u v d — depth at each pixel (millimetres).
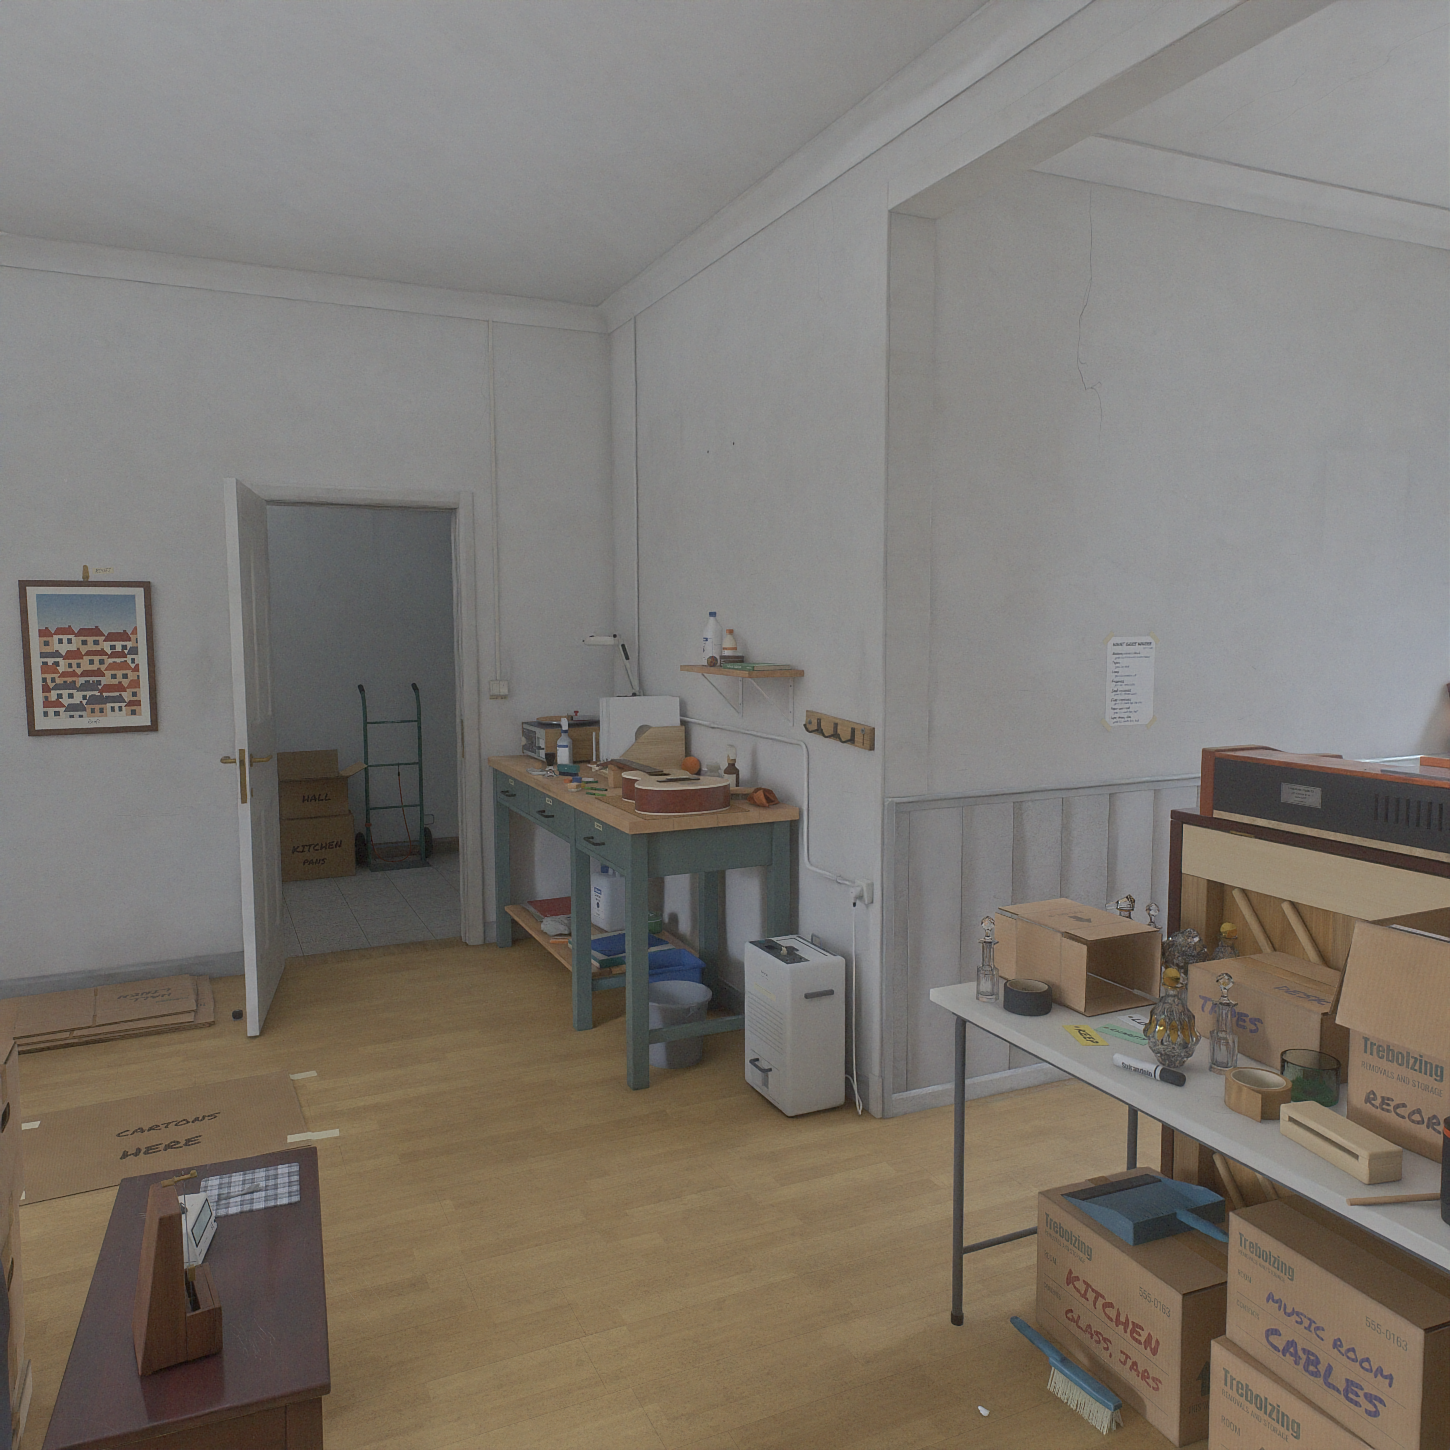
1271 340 3958
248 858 4153
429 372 5105
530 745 5231
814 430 3719
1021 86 2759
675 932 5001
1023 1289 2634
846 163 3454
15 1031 4197
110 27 2837
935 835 3520
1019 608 3601
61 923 4678
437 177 3773
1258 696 4079
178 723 4796
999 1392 2290
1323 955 2369
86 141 3507
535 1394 2288
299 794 6713
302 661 7055
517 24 2810
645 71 3048
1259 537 4015
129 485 4649
